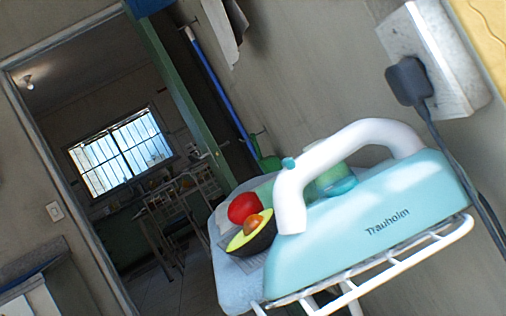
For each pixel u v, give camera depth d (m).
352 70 0.747
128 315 2.999
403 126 0.539
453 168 0.496
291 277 0.520
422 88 0.482
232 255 0.694
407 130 0.538
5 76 3.036
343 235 0.509
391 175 0.516
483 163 0.538
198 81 3.095
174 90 2.447
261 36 1.164
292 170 0.529
